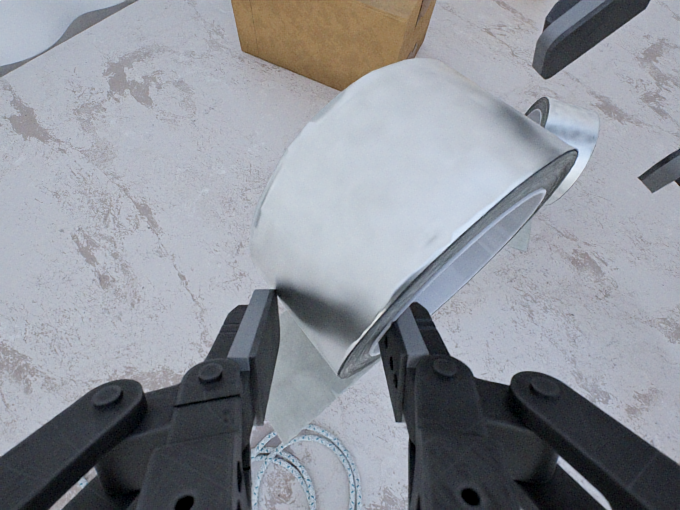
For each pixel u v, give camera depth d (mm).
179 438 60
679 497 51
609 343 362
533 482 72
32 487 53
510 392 71
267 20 424
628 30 552
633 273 394
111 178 401
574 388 344
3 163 401
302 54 444
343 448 309
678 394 347
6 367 322
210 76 467
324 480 303
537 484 72
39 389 317
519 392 70
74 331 337
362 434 318
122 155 414
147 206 391
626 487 52
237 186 407
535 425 66
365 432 319
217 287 361
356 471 303
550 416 64
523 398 68
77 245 369
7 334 332
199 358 334
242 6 423
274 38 442
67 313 343
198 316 349
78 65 461
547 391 68
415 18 383
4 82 444
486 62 507
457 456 52
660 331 370
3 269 355
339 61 429
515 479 73
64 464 56
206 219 389
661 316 377
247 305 111
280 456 308
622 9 113
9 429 304
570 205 423
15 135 416
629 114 485
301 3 386
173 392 77
